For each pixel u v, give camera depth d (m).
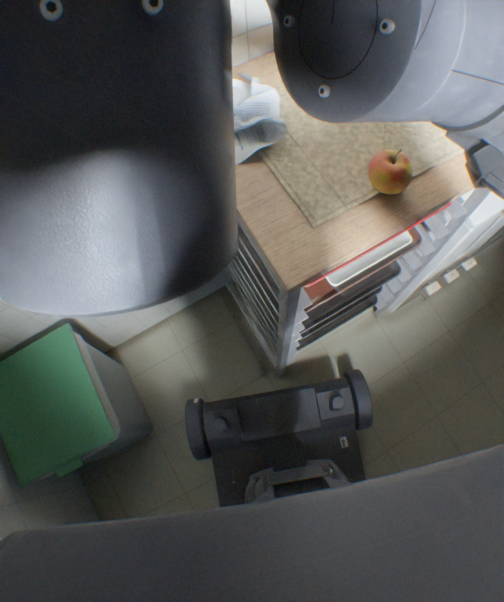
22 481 0.876
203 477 1.297
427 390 1.364
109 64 0.056
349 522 0.065
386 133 0.570
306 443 1.166
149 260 0.074
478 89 0.129
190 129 0.069
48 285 0.071
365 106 0.115
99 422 0.921
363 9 0.103
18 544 0.069
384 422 1.335
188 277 0.081
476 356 1.395
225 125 0.079
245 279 1.053
